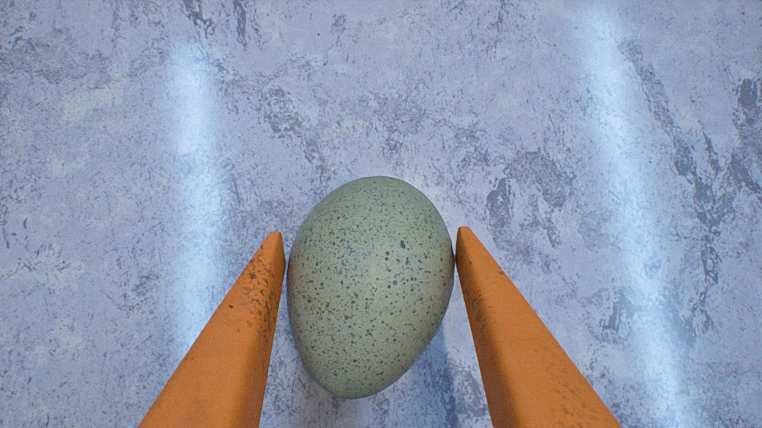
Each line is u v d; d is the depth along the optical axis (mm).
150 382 204
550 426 108
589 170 233
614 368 217
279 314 212
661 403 215
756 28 252
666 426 214
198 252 215
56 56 227
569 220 228
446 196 226
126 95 226
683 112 241
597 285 223
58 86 224
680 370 218
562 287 222
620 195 232
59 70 226
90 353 205
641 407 215
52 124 221
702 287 226
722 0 254
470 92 236
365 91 233
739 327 224
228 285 213
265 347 144
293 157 225
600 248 226
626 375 217
